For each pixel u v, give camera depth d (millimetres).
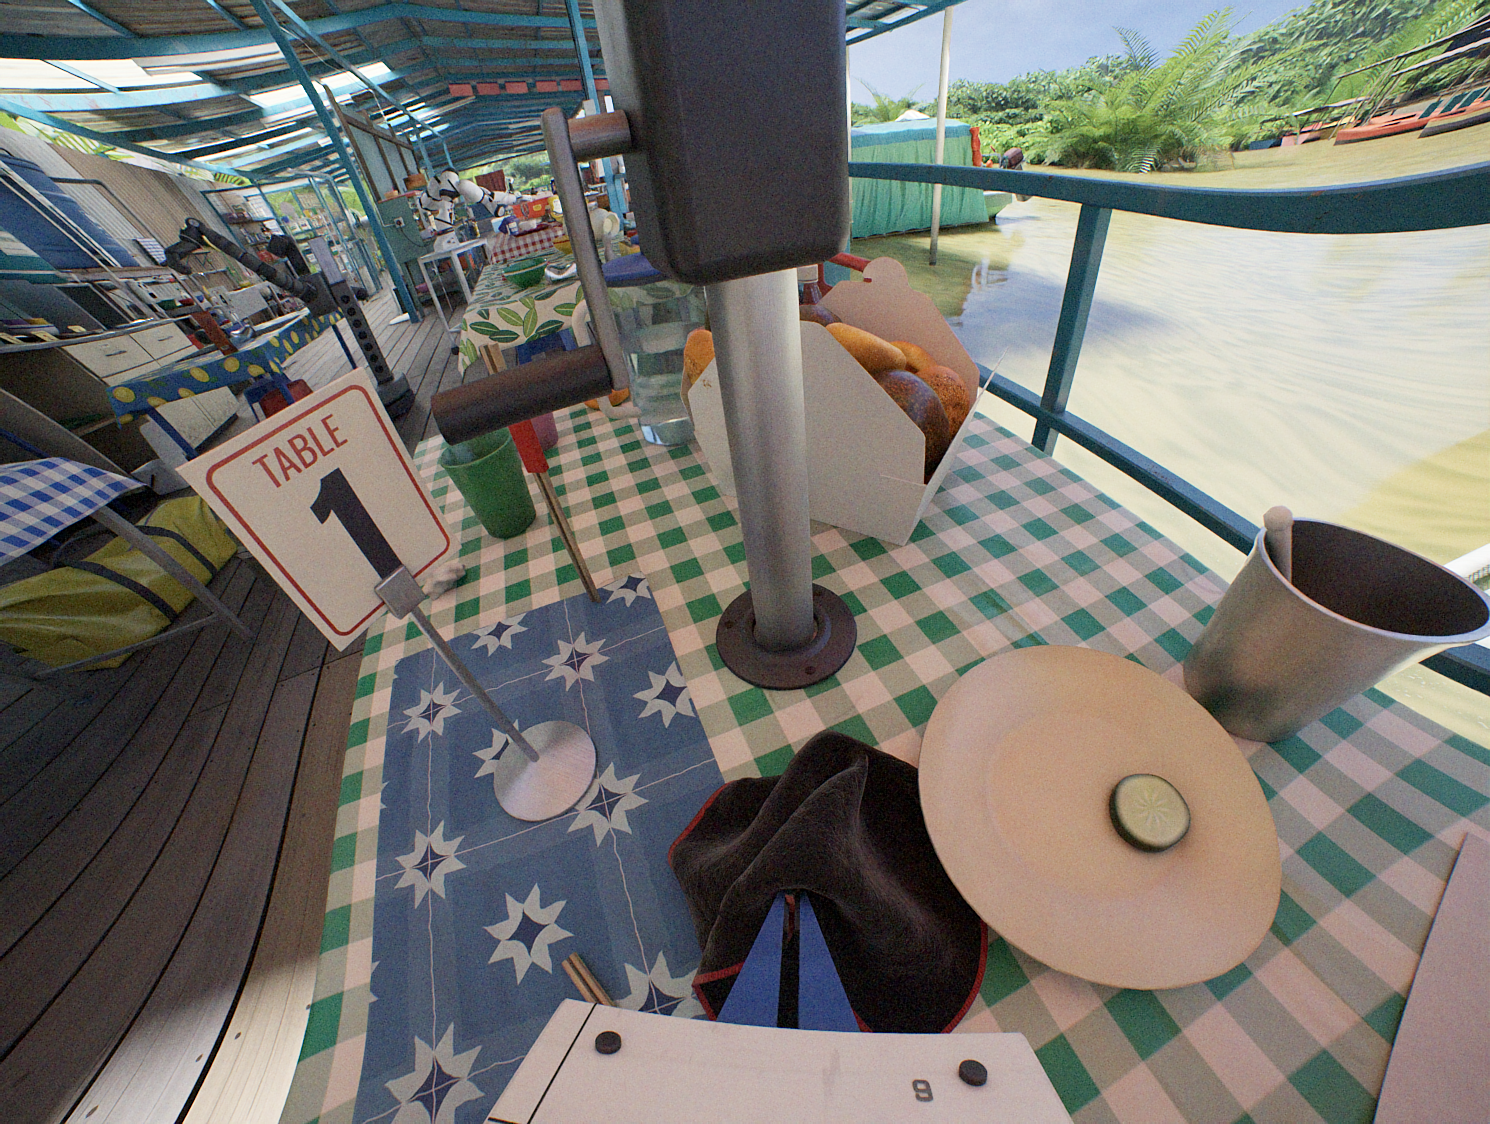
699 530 487
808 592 344
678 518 504
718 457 481
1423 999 187
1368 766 253
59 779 1211
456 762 332
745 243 175
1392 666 205
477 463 444
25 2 3669
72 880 1001
